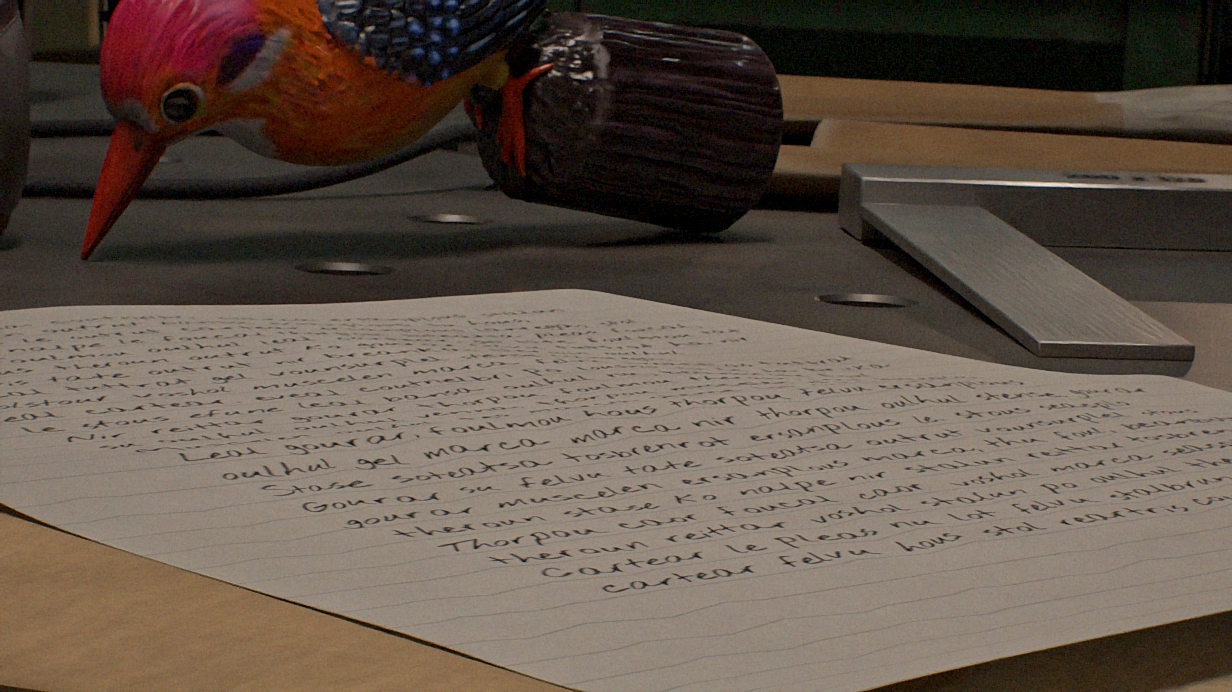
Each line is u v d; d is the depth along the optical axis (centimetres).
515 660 31.9
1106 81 252.0
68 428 43.5
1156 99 107.0
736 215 73.2
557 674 31.5
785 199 81.9
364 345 52.0
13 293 59.8
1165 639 34.0
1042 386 50.5
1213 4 238.8
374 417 45.2
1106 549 38.5
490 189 82.4
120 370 48.5
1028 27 234.0
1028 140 88.4
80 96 106.9
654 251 70.6
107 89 64.8
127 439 42.8
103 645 32.0
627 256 69.5
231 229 71.3
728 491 41.2
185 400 46.1
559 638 32.9
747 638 33.3
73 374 47.9
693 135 71.4
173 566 35.6
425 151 80.3
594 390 48.2
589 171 70.3
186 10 64.2
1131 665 32.8
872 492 41.5
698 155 71.5
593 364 51.1
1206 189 74.9
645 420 45.0
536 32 70.8
